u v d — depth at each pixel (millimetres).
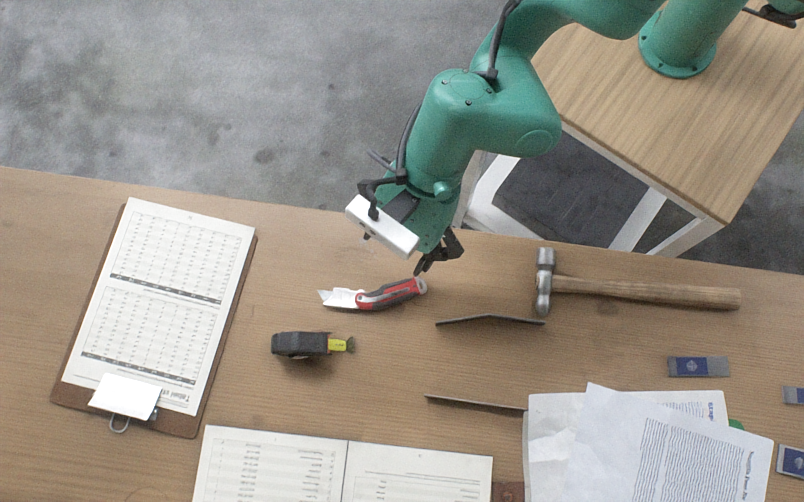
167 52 2182
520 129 736
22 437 1016
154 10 2221
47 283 1075
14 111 2132
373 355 1045
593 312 1060
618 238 1866
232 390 1032
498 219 1881
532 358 1043
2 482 1000
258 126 2117
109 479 1000
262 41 2191
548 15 734
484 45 782
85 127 2118
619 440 1006
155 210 1100
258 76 2160
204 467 992
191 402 1024
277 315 1061
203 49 2185
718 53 1140
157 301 1063
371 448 998
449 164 769
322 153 2093
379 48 2184
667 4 1064
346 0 2228
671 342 1048
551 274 1055
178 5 2225
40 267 1081
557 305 1063
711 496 987
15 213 1104
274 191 2063
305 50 2183
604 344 1048
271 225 1098
